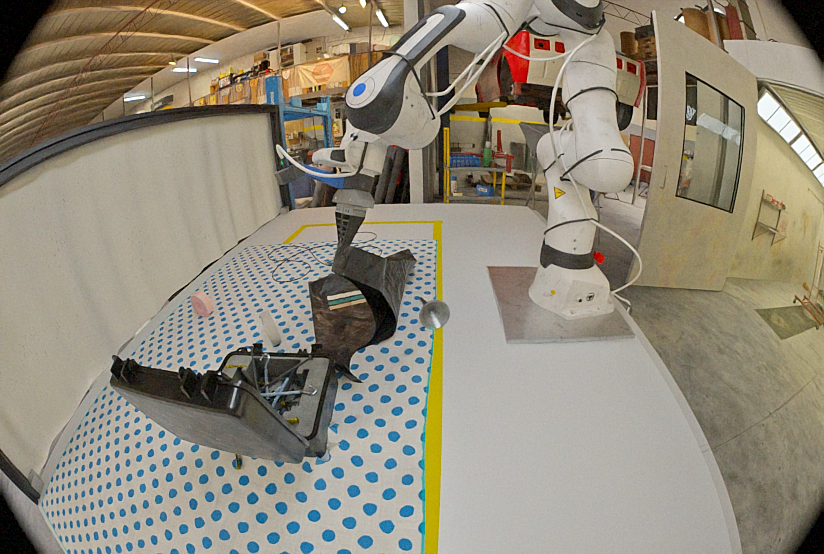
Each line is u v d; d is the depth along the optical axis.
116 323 0.492
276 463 0.330
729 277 2.388
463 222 1.162
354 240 1.023
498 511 0.275
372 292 0.604
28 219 0.170
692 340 1.574
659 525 0.190
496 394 0.441
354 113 0.352
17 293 0.149
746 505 0.398
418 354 0.529
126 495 0.201
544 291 0.613
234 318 0.630
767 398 0.854
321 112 5.011
